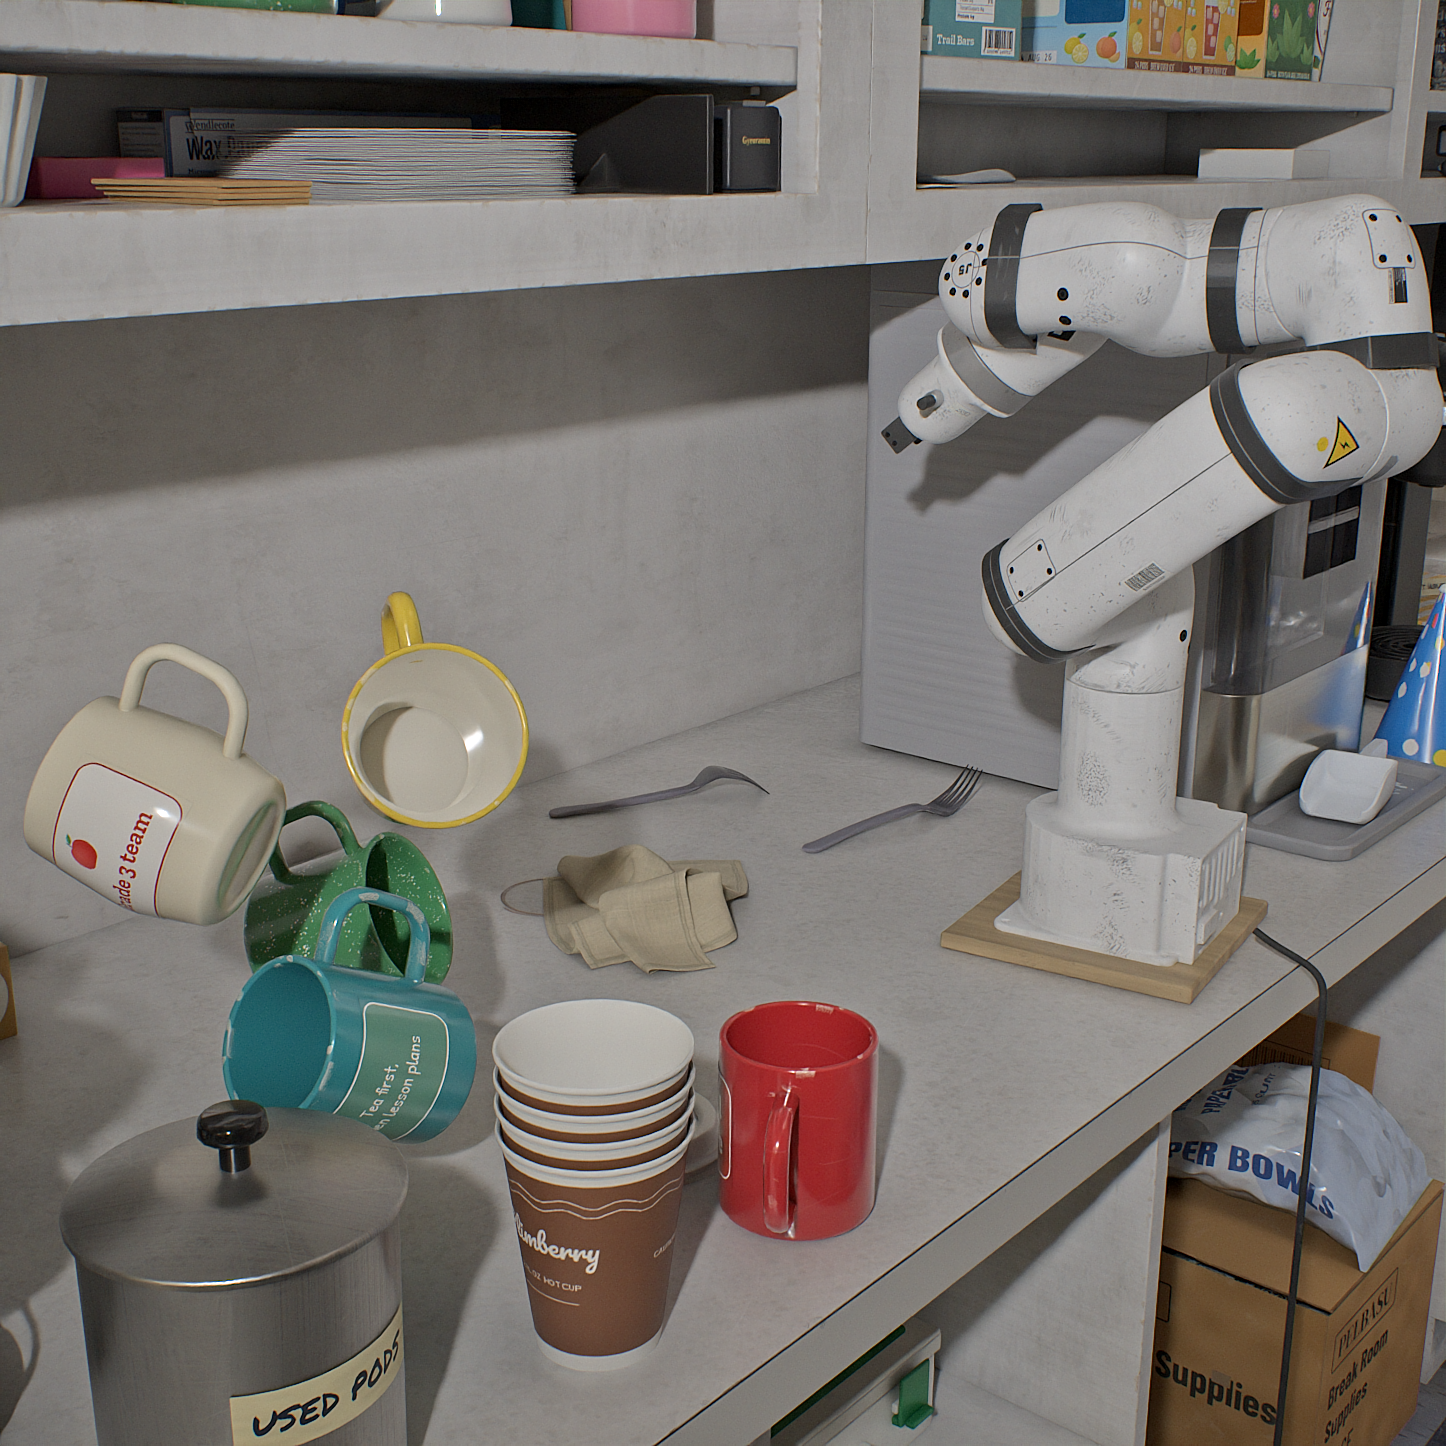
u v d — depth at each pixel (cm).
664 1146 83.7
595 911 138.2
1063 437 155.6
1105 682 126.8
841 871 146.6
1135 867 126.6
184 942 132.7
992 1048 118.1
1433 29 210.2
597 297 161.4
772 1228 92.8
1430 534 258.7
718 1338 89.2
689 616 178.8
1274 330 114.4
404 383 147.0
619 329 164.2
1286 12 192.3
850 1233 97.9
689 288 170.1
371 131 116.6
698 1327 90.1
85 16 90.9
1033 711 163.3
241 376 135.5
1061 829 130.3
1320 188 195.5
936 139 193.5
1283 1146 190.5
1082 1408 136.5
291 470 140.4
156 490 131.9
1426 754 171.2
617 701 173.2
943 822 157.3
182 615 135.4
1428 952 203.1
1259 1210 196.5
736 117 129.4
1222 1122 195.8
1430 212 219.5
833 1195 96.3
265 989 94.3
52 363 124.1
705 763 171.8
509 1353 88.0
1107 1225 131.6
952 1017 122.2
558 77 120.3
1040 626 118.1
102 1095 111.5
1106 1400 135.0
